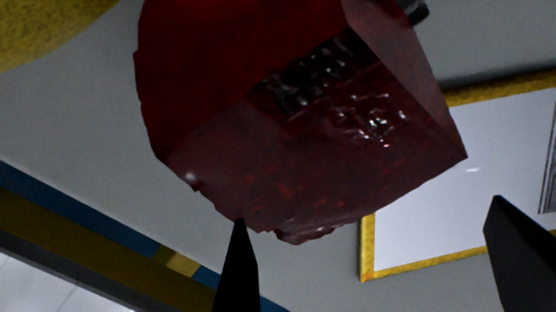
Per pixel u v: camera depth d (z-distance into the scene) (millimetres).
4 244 357
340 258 309
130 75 247
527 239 176
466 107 280
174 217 280
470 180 299
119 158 262
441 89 277
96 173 263
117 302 386
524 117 289
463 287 335
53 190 1131
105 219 1179
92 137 255
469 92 277
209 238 289
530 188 309
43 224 395
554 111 291
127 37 240
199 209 281
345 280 316
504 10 267
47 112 246
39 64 237
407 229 304
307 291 314
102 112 251
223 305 159
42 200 1135
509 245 183
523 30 273
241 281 164
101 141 257
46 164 256
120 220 275
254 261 169
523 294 181
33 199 1131
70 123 250
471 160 294
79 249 400
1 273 360
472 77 278
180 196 276
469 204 305
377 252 307
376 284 322
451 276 330
